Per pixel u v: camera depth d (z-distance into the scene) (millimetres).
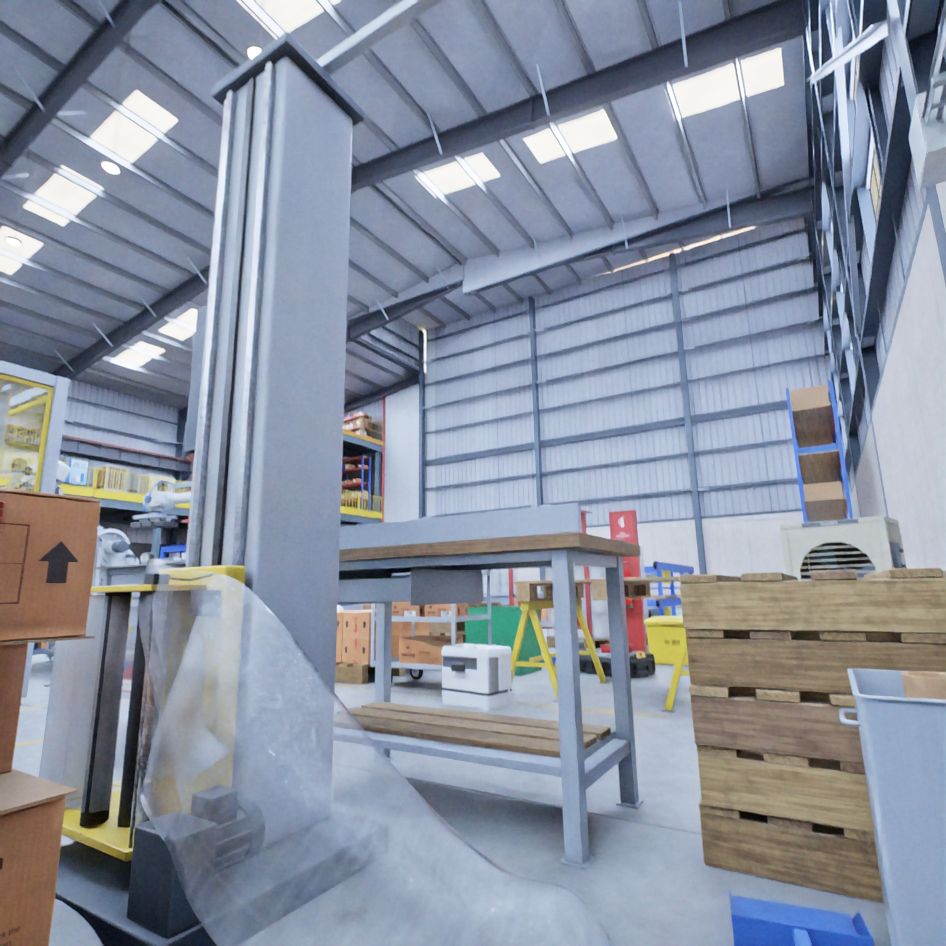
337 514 1723
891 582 1306
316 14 11754
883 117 5831
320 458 1691
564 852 1503
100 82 13149
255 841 1251
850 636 1336
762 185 15667
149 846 1091
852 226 8053
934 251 3817
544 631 9716
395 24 1757
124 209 16573
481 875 1389
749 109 13170
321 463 1692
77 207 16546
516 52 12226
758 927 1080
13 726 862
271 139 1743
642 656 4481
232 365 1637
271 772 1420
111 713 1388
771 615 1421
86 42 12099
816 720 1328
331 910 1247
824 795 1306
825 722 1319
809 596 1385
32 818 730
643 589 4157
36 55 12239
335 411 1769
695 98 13017
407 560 1872
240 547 1479
